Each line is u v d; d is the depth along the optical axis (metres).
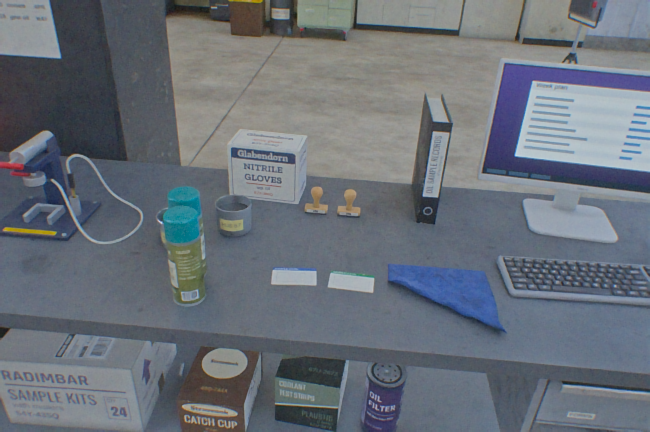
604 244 1.355
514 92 1.287
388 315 1.076
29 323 1.038
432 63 6.670
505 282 1.183
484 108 5.192
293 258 1.235
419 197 1.383
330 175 3.717
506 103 1.302
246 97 5.136
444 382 1.833
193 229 0.991
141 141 1.801
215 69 5.949
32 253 1.203
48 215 1.330
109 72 1.558
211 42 7.093
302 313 1.069
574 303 1.139
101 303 1.066
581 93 1.260
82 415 1.575
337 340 1.007
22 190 1.456
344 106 5.041
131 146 1.724
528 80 1.269
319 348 1.007
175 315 1.046
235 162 1.426
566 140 1.315
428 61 6.751
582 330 1.065
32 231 1.263
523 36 7.931
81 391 1.519
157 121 1.929
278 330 1.023
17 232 1.257
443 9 8.045
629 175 1.324
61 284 1.112
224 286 1.133
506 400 1.227
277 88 5.438
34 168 1.219
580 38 7.856
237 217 1.272
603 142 1.300
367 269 1.211
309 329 1.029
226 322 1.035
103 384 1.498
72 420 1.589
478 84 5.930
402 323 1.057
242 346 1.021
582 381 0.994
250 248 1.263
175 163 2.160
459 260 1.261
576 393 1.011
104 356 1.494
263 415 1.679
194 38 7.253
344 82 5.745
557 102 1.279
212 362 1.665
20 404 1.562
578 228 1.396
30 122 1.664
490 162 1.375
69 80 1.581
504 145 1.349
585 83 1.249
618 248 1.342
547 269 1.212
